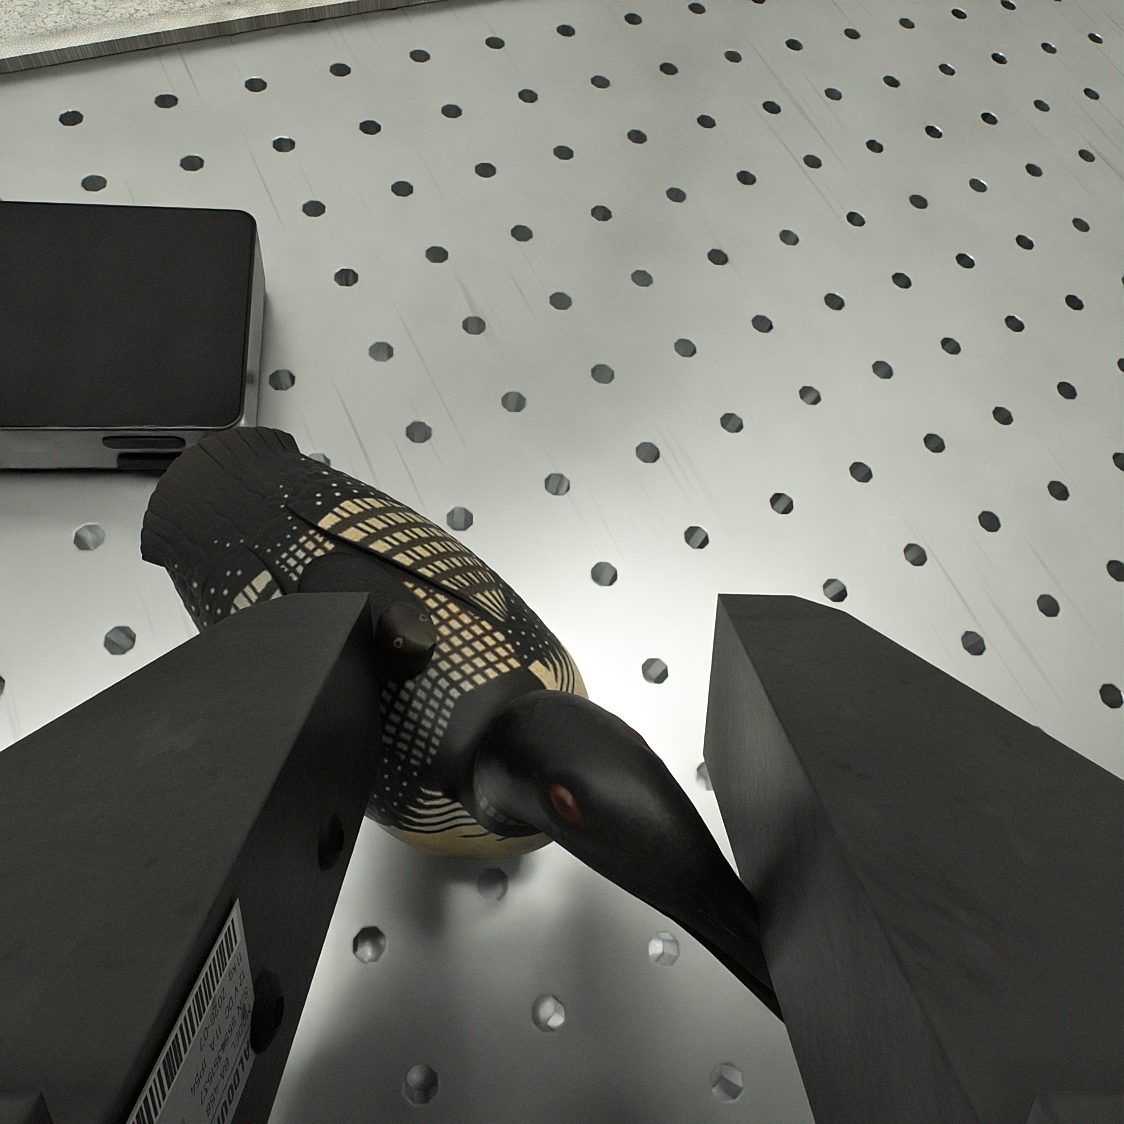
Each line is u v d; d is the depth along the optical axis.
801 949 0.070
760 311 0.224
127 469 0.179
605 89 0.251
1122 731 0.189
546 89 0.247
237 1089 0.058
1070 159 0.270
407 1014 0.146
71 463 0.172
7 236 0.174
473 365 0.203
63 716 0.077
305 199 0.216
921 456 0.212
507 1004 0.149
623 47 0.260
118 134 0.216
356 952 0.154
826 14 0.283
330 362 0.197
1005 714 0.078
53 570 0.168
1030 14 0.302
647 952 0.156
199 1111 0.052
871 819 0.063
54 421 0.159
